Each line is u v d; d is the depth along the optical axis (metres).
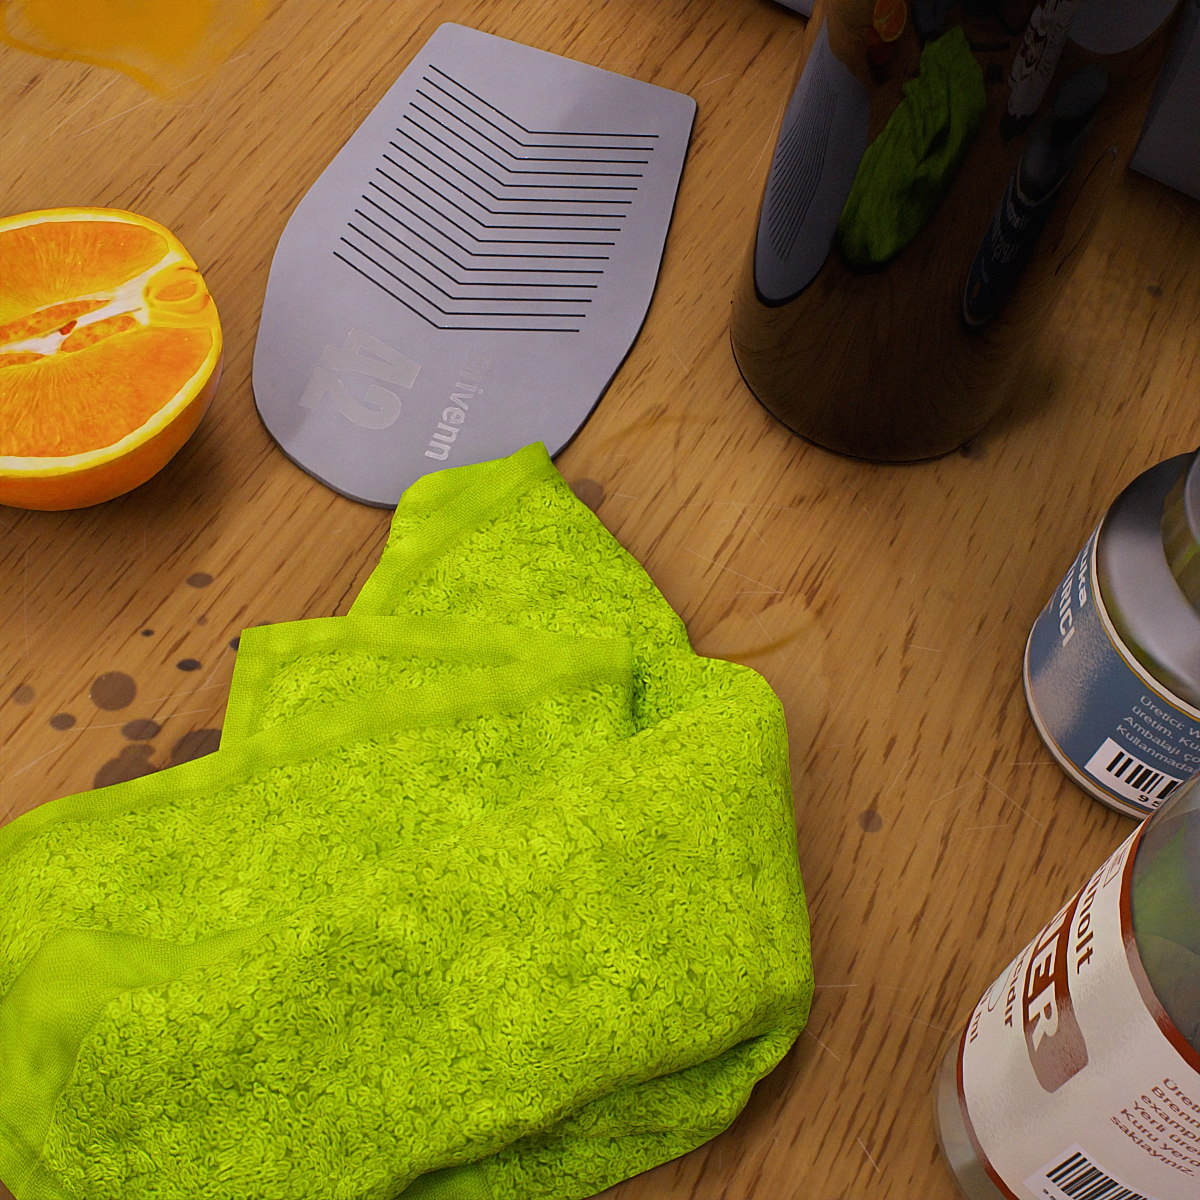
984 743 0.458
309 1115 0.360
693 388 0.503
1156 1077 0.305
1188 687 0.400
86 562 0.457
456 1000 0.368
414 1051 0.366
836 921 0.430
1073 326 0.528
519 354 0.498
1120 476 0.503
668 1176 0.397
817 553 0.480
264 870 0.394
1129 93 0.383
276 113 0.536
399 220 0.517
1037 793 0.452
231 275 0.505
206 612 0.453
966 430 0.487
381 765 0.406
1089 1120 0.332
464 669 0.424
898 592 0.477
